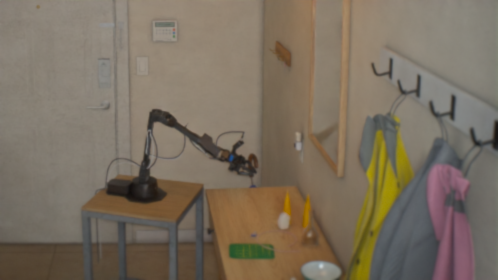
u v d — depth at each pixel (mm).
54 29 4381
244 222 3079
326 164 2910
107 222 4600
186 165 4555
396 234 1680
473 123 1533
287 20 3689
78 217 4588
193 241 4631
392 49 2113
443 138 1661
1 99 4439
